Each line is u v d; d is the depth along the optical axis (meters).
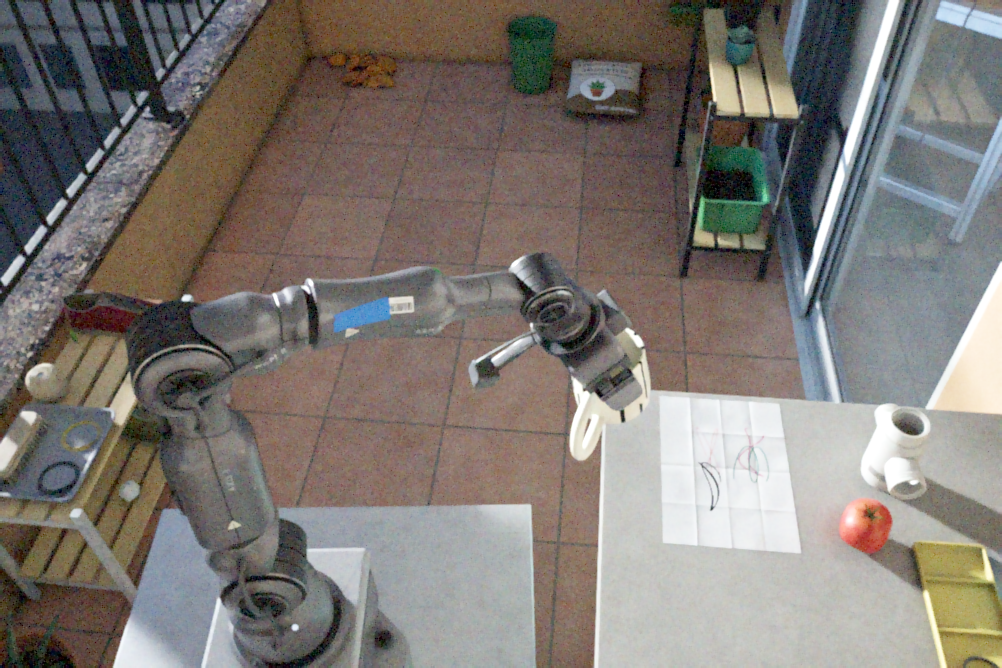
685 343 2.538
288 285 2.740
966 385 1.402
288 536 0.848
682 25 3.506
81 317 2.024
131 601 1.938
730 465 1.144
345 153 3.251
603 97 3.358
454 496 2.178
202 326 0.622
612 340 0.795
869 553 1.049
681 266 2.773
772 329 2.570
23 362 1.951
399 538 1.235
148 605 1.167
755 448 1.163
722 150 2.772
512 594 1.172
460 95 3.530
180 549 1.227
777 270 2.753
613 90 3.377
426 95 3.534
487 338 2.563
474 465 2.243
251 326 0.628
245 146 3.151
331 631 0.928
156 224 2.531
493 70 3.668
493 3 3.521
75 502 1.733
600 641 0.978
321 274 2.774
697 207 2.540
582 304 0.770
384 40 3.688
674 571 1.038
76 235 2.269
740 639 0.977
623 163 3.176
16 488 1.753
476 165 3.182
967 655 0.954
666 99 3.484
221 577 0.802
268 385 2.447
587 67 3.508
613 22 3.527
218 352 0.624
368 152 3.253
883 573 1.030
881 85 2.062
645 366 0.898
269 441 2.308
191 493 0.707
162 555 1.221
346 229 2.932
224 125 2.957
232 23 3.108
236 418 0.715
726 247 2.639
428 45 3.685
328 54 3.763
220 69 2.874
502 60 3.700
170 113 2.674
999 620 0.982
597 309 0.798
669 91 3.530
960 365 1.429
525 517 1.256
